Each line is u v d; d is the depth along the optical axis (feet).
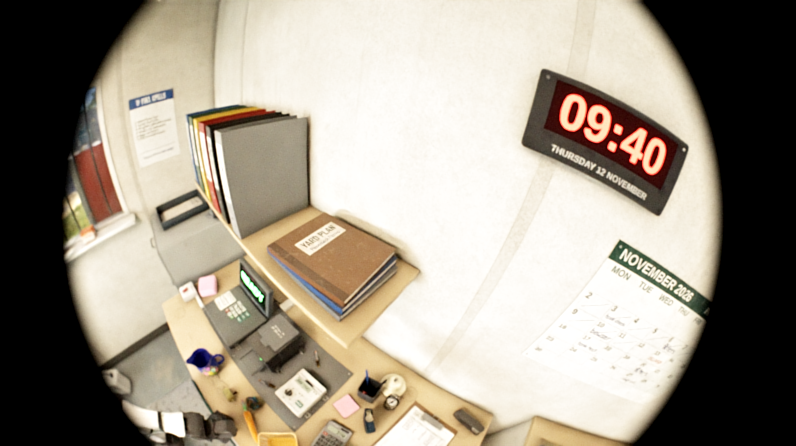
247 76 2.561
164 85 2.510
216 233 3.509
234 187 1.703
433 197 1.705
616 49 0.634
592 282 1.184
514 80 1.074
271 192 2.082
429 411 2.397
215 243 3.550
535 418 1.863
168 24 1.888
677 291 0.738
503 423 2.330
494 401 2.231
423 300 2.200
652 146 0.653
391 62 1.444
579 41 0.746
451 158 1.506
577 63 0.814
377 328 2.939
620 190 0.852
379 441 1.989
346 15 1.440
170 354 3.578
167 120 2.892
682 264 0.700
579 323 1.318
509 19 0.913
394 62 1.432
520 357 1.767
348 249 1.839
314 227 2.003
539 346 1.600
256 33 2.130
